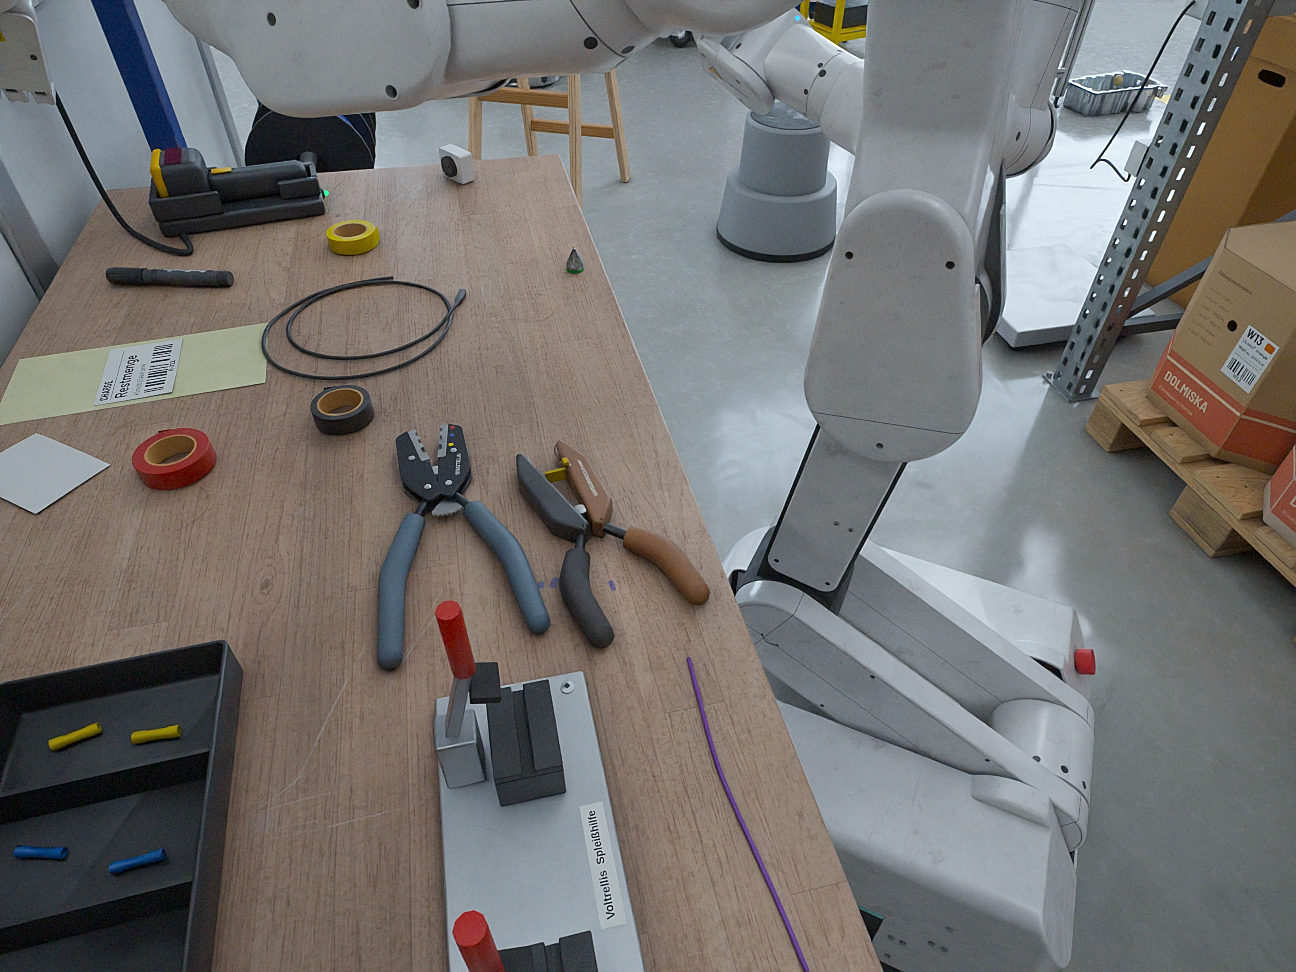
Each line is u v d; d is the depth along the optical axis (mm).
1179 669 1627
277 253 1018
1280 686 1600
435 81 482
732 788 513
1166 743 1508
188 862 474
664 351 2432
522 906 449
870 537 1883
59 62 1138
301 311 920
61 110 960
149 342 871
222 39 528
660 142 3638
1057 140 3693
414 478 696
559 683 553
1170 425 1999
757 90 927
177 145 1180
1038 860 975
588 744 521
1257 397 1756
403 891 466
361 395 774
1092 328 2161
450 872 462
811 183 2734
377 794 508
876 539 1879
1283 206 2337
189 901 453
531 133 3232
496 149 3563
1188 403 1924
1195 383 1897
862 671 1026
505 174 1201
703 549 660
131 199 1128
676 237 2970
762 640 1073
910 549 1857
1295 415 1738
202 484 711
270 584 630
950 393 720
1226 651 1659
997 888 952
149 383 816
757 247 2820
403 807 502
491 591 627
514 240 1049
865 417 773
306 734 537
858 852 992
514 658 582
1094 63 4538
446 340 879
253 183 1065
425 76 475
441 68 480
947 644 1155
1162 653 1654
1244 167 2361
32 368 835
